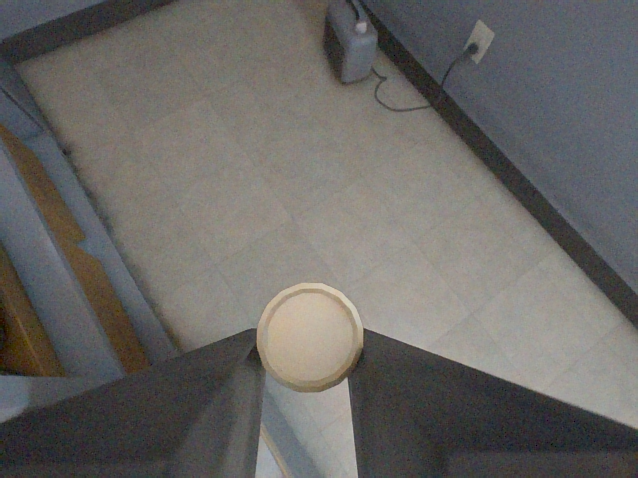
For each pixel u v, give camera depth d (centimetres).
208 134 148.7
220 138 148.4
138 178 140.7
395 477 5.7
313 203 141.9
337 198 143.2
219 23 167.1
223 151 146.7
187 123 149.7
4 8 137.8
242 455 7.9
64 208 118.1
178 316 125.5
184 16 167.0
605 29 95.1
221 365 7.4
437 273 136.0
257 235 136.4
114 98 151.2
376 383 7.2
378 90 160.8
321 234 138.1
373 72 163.8
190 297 127.8
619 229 120.1
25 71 152.6
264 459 36.2
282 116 153.6
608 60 98.0
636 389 127.3
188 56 160.2
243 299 128.7
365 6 162.7
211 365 7.4
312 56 164.5
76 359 67.7
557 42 105.9
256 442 10.0
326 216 140.5
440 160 151.5
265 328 9.0
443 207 144.8
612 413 124.3
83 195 124.5
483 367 126.4
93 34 160.7
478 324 131.0
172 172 142.4
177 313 125.8
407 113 157.9
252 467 9.3
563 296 136.2
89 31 159.4
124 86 153.4
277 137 150.2
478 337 129.5
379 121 155.8
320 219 140.0
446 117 156.8
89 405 5.2
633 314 132.4
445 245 139.7
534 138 127.9
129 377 6.6
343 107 156.9
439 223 142.5
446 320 130.7
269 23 168.9
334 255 135.8
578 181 122.9
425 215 143.2
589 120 109.8
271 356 9.0
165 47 161.0
